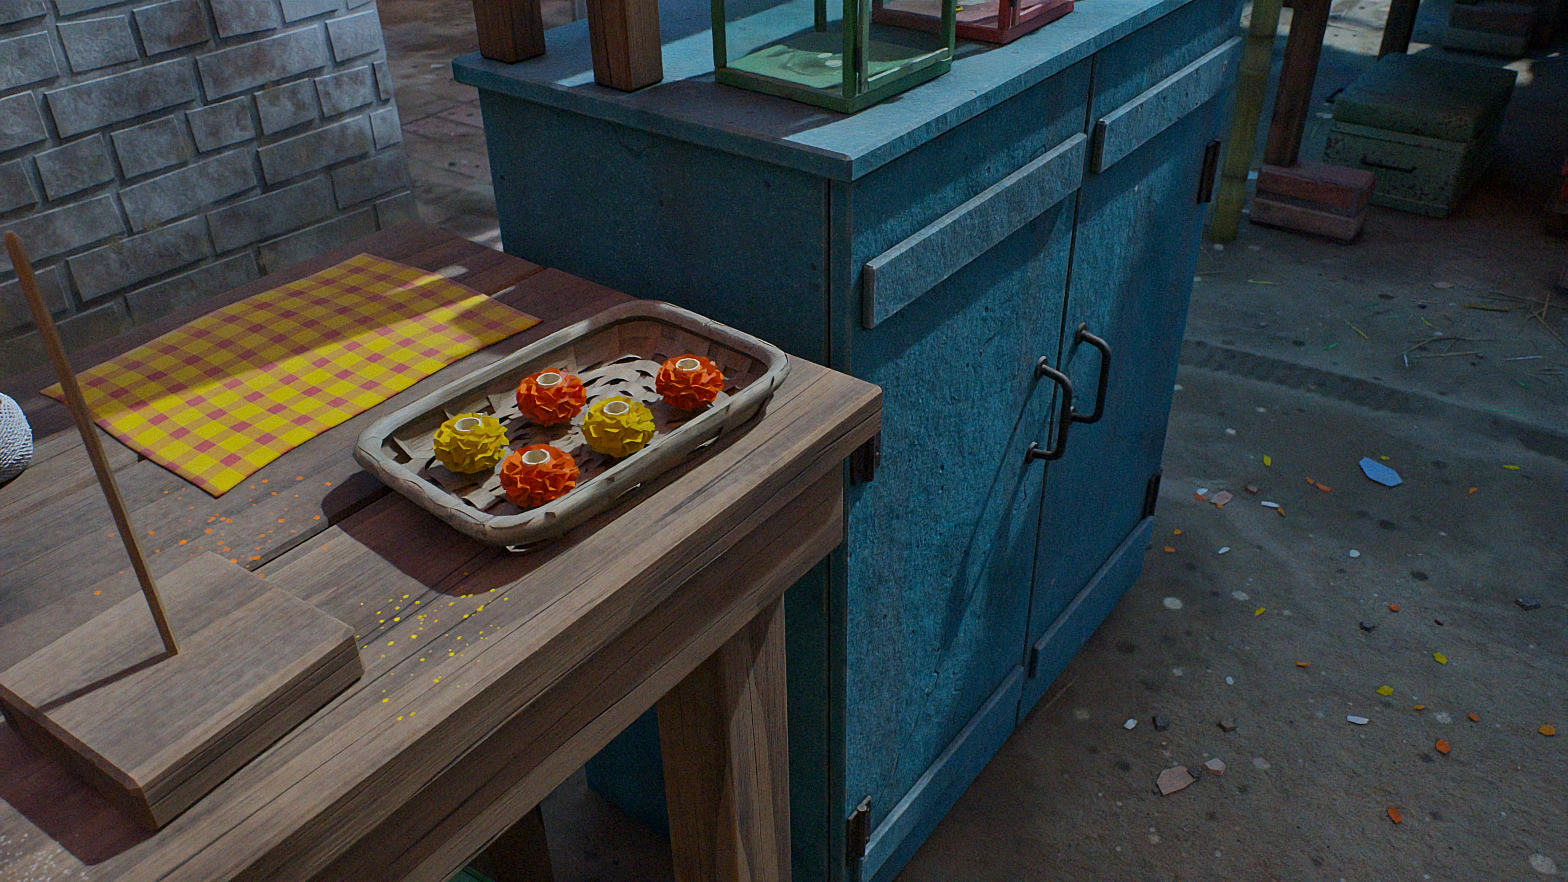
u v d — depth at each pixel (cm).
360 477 70.6
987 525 121.7
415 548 64.9
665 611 68.3
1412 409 215.9
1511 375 225.0
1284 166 276.1
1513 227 280.0
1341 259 267.8
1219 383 224.7
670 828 95.8
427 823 58.0
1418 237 276.5
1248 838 140.0
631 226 97.5
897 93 89.7
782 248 88.4
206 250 213.6
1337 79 373.0
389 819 55.8
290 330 85.9
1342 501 193.6
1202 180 139.9
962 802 145.1
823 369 80.0
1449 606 172.2
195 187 208.8
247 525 67.0
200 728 50.3
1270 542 185.3
